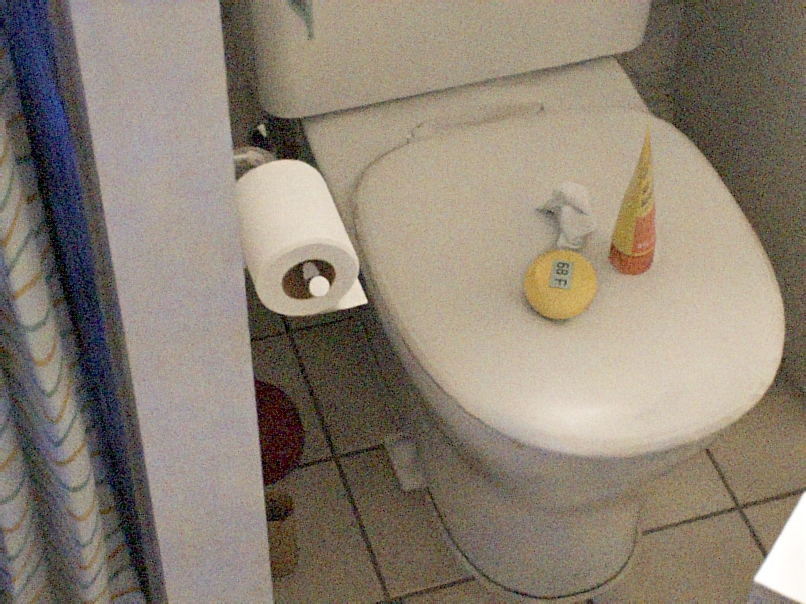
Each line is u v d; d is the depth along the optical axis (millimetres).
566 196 1706
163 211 1081
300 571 1977
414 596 1956
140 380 1179
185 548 1322
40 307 1115
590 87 1955
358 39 1840
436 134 1856
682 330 1641
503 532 1881
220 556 1343
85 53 982
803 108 1982
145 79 1007
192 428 1230
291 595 1955
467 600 1952
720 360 1618
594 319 1649
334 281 1428
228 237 1113
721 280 1687
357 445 2100
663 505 2044
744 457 2093
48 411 1166
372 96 1903
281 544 1927
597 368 1608
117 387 1265
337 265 1383
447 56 1895
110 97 1008
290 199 1388
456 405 1616
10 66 1096
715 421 1576
